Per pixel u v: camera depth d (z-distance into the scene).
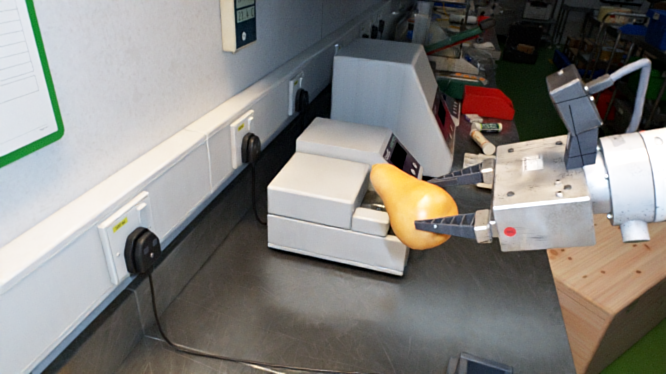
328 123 1.000
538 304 0.775
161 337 0.669
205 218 0.794
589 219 0.338
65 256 0.468
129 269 0.554
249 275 0.800
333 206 0.774
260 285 0.779
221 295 0.752
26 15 0.412
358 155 0.892
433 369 0.646
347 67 1.063
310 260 0.846
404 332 0.704
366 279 0.808
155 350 0.648
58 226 0.476
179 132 0.708
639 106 0.362
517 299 0.783
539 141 0.433
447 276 0.827
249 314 0.719
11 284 0.409
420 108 1.062
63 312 0.479
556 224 0.349
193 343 0.663
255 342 0.671
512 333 0.714
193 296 0.747
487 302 0.773
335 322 0.714
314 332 0.694
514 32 6.432
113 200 0.528
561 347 0.694
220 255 0.844
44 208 0.487
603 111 3.774
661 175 0.330
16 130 0.424
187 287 0.764
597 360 1.597
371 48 1.145
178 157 0.645
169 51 0.655
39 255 0.436
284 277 0.800
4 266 0.417
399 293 0.780
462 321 0.731
